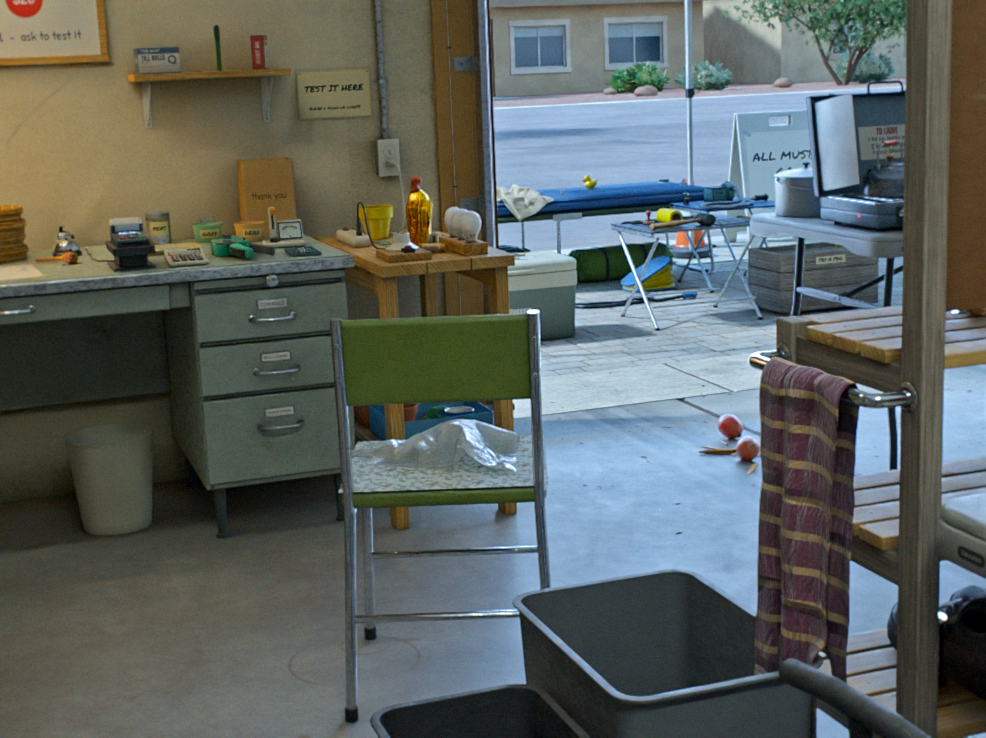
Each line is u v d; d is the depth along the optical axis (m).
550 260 6.747
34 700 3.116
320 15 4.638
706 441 4.948
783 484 1.961
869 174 4.309
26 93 4.393
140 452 4.188
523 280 6.699
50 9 4.366
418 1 4.732
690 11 9.048
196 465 4.222
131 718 3.010
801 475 1.908
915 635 1.834
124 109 4.493
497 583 3.695
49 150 4.443
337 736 2.891
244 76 4.426
